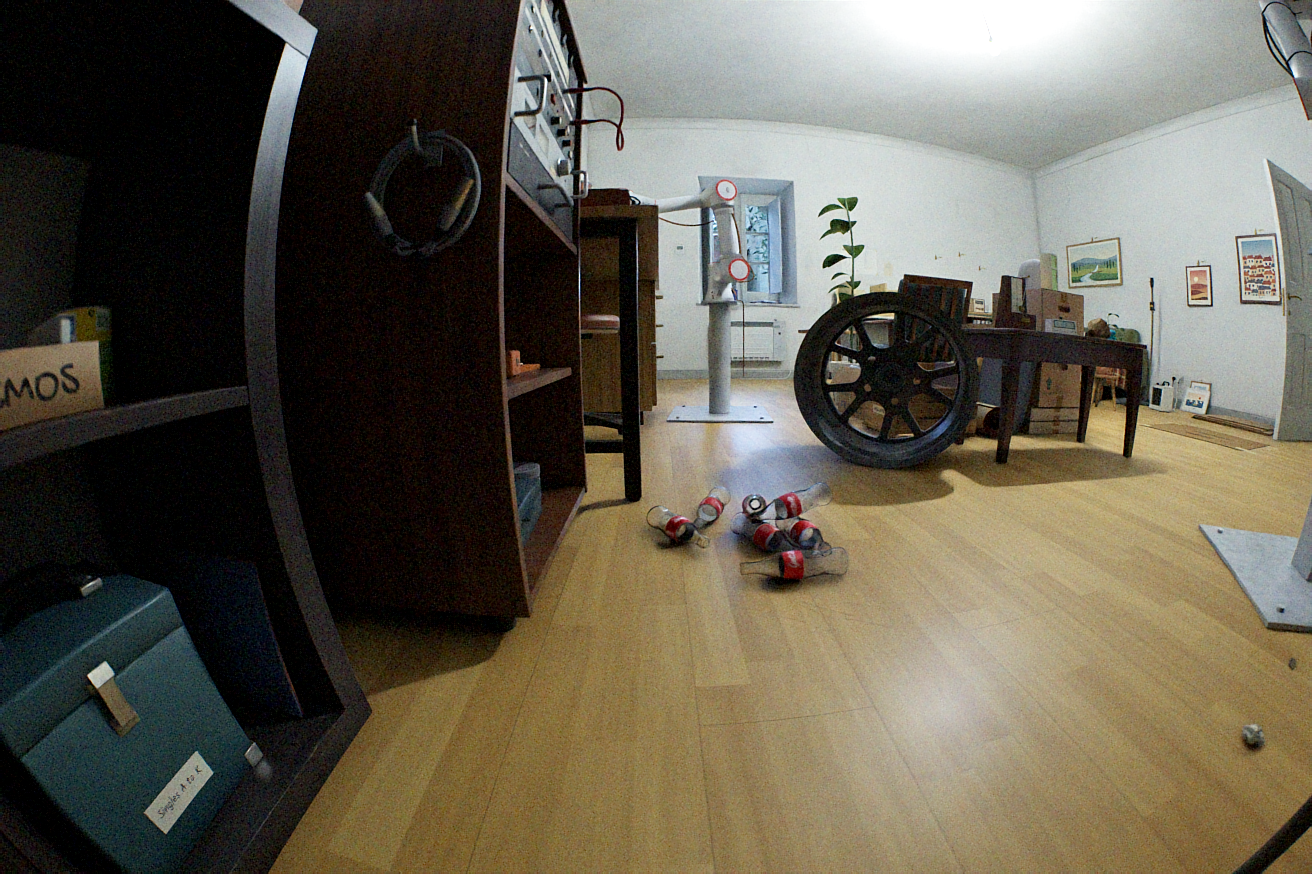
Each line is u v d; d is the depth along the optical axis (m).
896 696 0.442
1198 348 2.564
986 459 1.459
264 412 0.303
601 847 0.270
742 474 1.375
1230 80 1.121
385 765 0.324
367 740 0.351
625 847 0.272
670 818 0.305
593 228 1.015
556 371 0.864
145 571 0.316
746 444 1.774
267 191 0.270
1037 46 2.008
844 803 0.306
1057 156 3.768
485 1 0.389
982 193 4.522
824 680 0.488
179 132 0.225
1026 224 4.601
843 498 1.139
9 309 0.150
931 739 0.366
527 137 0.558
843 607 0.648
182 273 0.258
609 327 1.609
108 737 0.105
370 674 0.459
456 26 0.396
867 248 4.653
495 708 0.437
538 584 0.621
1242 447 1.359
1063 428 1.863
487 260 0.465
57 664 0.089
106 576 0.194
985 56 2.373
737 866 0.251
